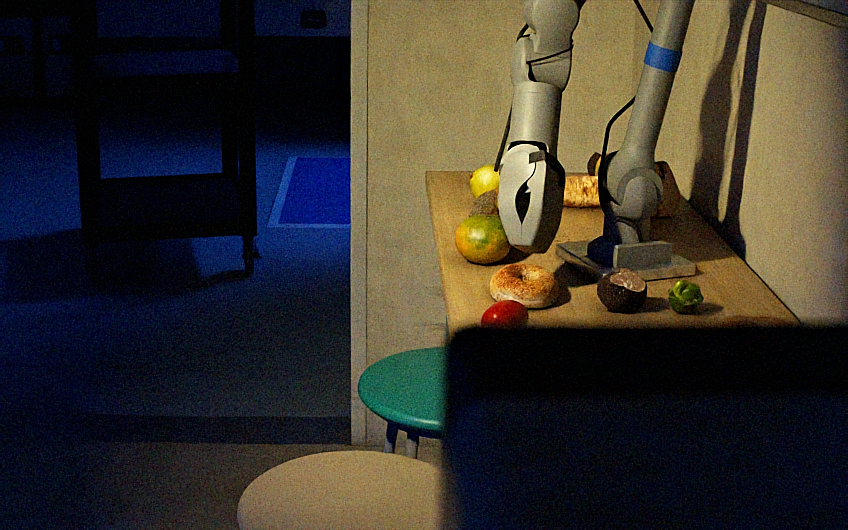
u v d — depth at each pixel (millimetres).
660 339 169
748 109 1721
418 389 1958
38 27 6873
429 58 2496
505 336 169
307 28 6686
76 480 2559
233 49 4195
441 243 1756
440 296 2663
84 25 3506
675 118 2155
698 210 2002
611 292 1469
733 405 143
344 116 6562
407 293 2658
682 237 1810
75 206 4714
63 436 2762
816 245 1447
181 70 3757
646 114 1585
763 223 1656
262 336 3409
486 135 2553
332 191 4969
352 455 1732
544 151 1503
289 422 2874
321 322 3525
